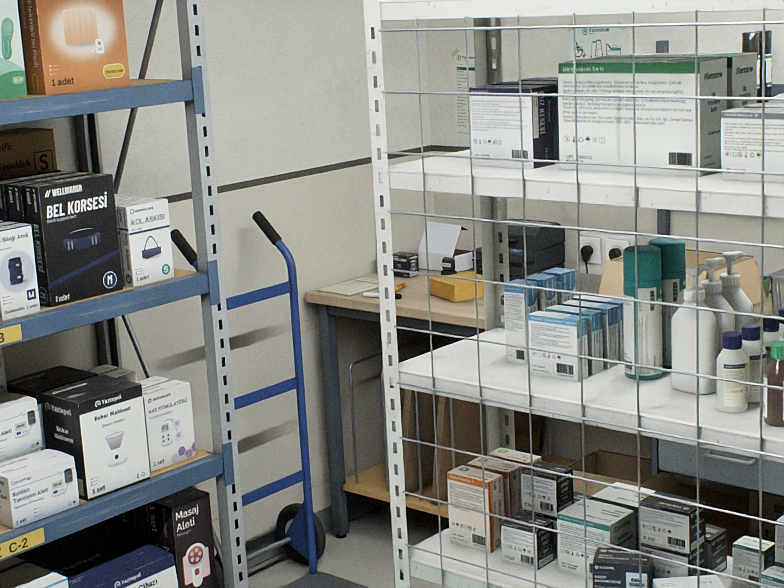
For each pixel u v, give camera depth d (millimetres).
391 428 2487
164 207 3536
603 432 4780
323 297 4529
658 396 2226
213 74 4218
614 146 2197
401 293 4494
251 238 4407
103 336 3963
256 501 4549
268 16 4362
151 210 3506
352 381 4839
